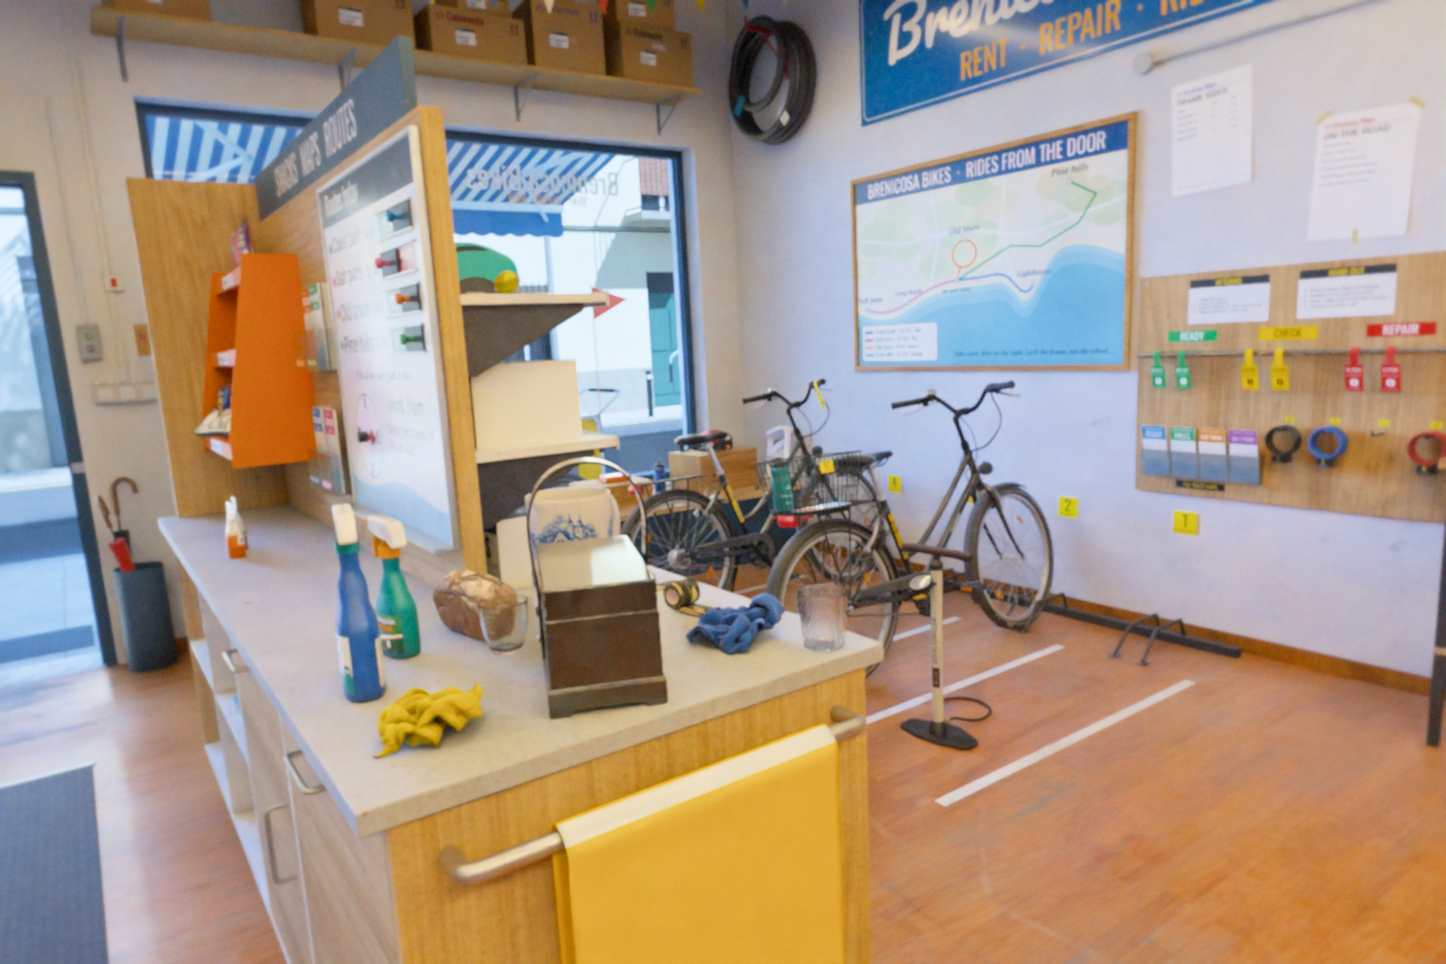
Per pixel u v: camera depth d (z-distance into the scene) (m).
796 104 5.176
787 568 3.349
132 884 2.450
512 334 1.745
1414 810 2.492
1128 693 3.357
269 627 1.671
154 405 4.240
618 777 1.175
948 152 4.546
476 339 1.705
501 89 5.017
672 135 5.667
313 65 4.469
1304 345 3.358
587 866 1.066
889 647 3.968
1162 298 3.760
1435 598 3.153
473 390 1.753
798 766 1.245
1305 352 3.302
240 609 1.803
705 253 5.902
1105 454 4.081
